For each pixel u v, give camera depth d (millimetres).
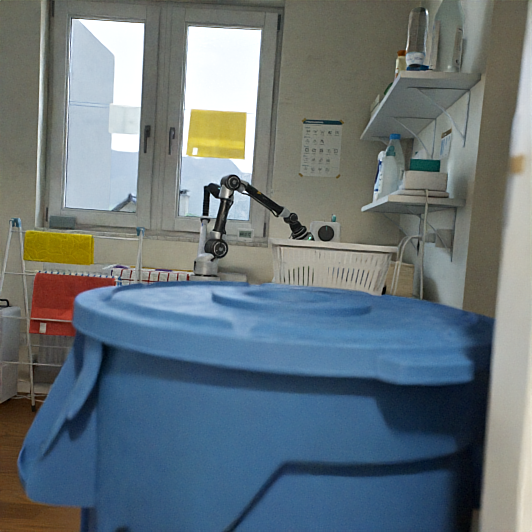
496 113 1839
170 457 706
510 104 1835
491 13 1838
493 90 1836
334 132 3148
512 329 527
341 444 673
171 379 700
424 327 823
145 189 3308
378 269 1951
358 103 3133
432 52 1932
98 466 799
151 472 722
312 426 667
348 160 3153
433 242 2088
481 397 776
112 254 3261
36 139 3250
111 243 3258
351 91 3132
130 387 739
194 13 3236
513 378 518
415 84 1966
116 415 760
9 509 2008
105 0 3284
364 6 3104
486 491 569
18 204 3277
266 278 3217
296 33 3133
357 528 704
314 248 1953
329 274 1966
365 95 3129
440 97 2118
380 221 3161
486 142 1846
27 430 2739
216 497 687
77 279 2573
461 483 798
